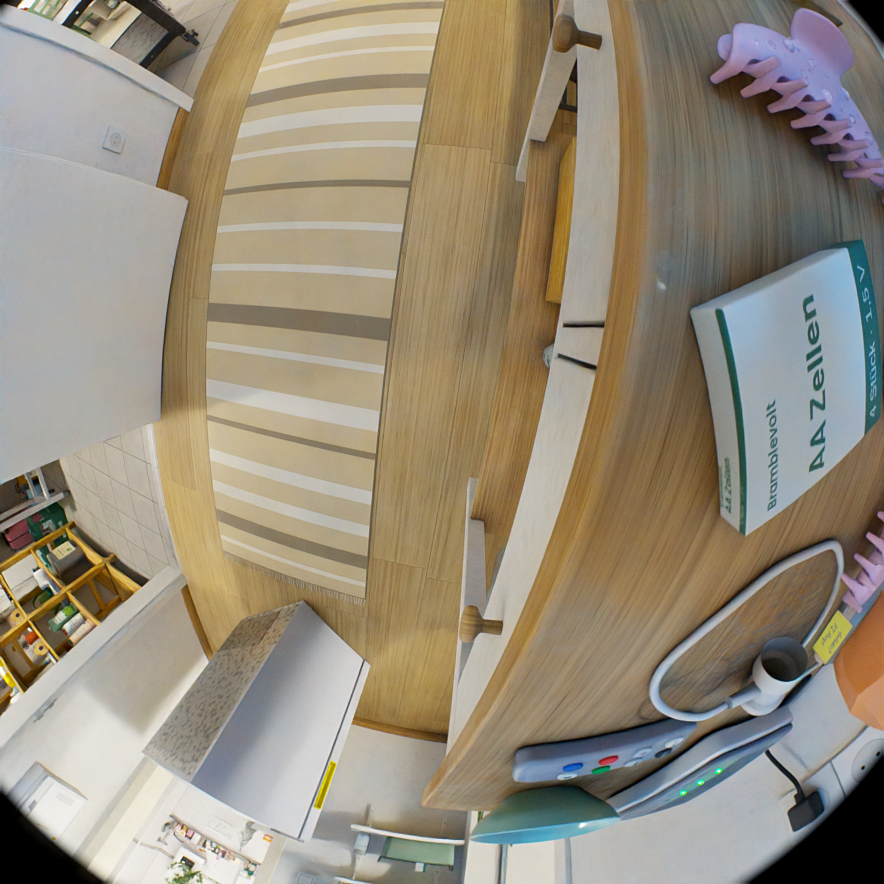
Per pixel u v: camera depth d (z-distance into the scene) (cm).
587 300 17.1
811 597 8.8
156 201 74.6
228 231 88.8
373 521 102.7
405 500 99.5
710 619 9.5
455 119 74.1
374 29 67.7
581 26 15.0
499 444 68.7
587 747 11.6
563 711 11.9
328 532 105.8
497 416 67.5
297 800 49.6
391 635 114.2
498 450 69.0
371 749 117.3
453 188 79.0
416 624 110.9
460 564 102.0
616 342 9.2
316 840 57.4
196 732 53.7
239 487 107.8
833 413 5.8
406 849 54.7
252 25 69.3
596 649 10.7
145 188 68.1
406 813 81.1
